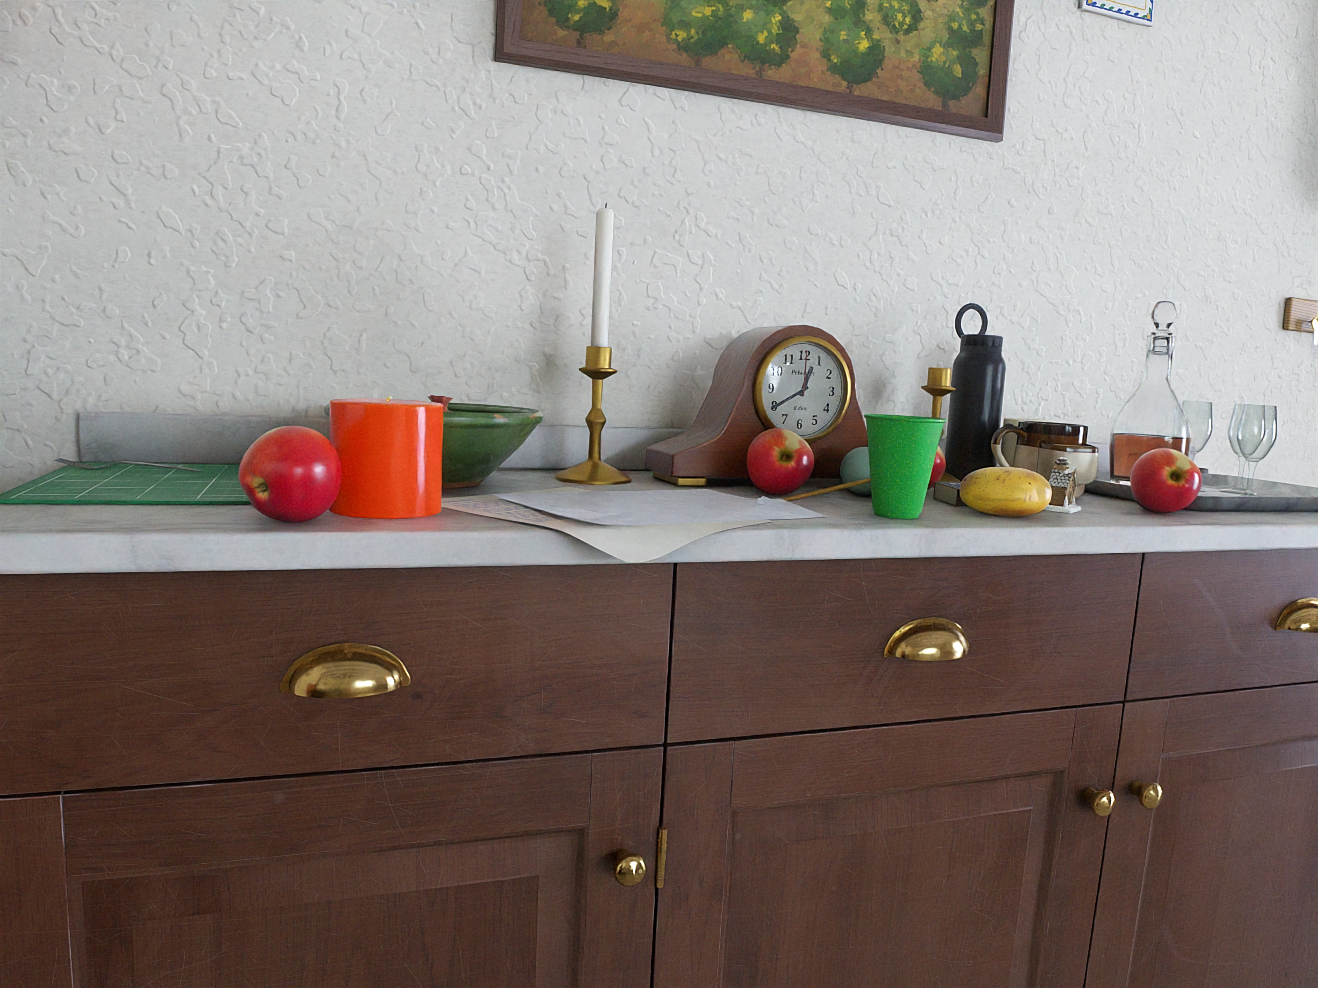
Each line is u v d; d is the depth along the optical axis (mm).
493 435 978
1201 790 1137
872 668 946
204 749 746
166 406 1112
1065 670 1032
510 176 1205
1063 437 1195
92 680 712
